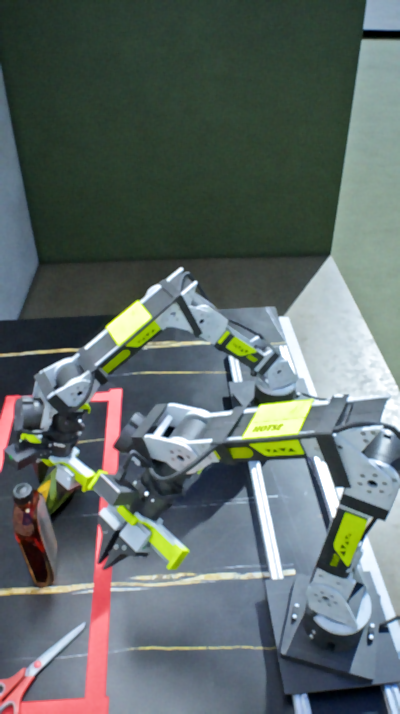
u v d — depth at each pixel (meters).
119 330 0.952
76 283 3.505
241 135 3.258
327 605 0.773
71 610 0.918
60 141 3.228
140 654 0.860
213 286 3.461
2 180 2.959
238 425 0.690
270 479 1.139
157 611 0.917
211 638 0.880
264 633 0.886
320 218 3.612
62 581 0.960
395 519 2.089
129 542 0.762
